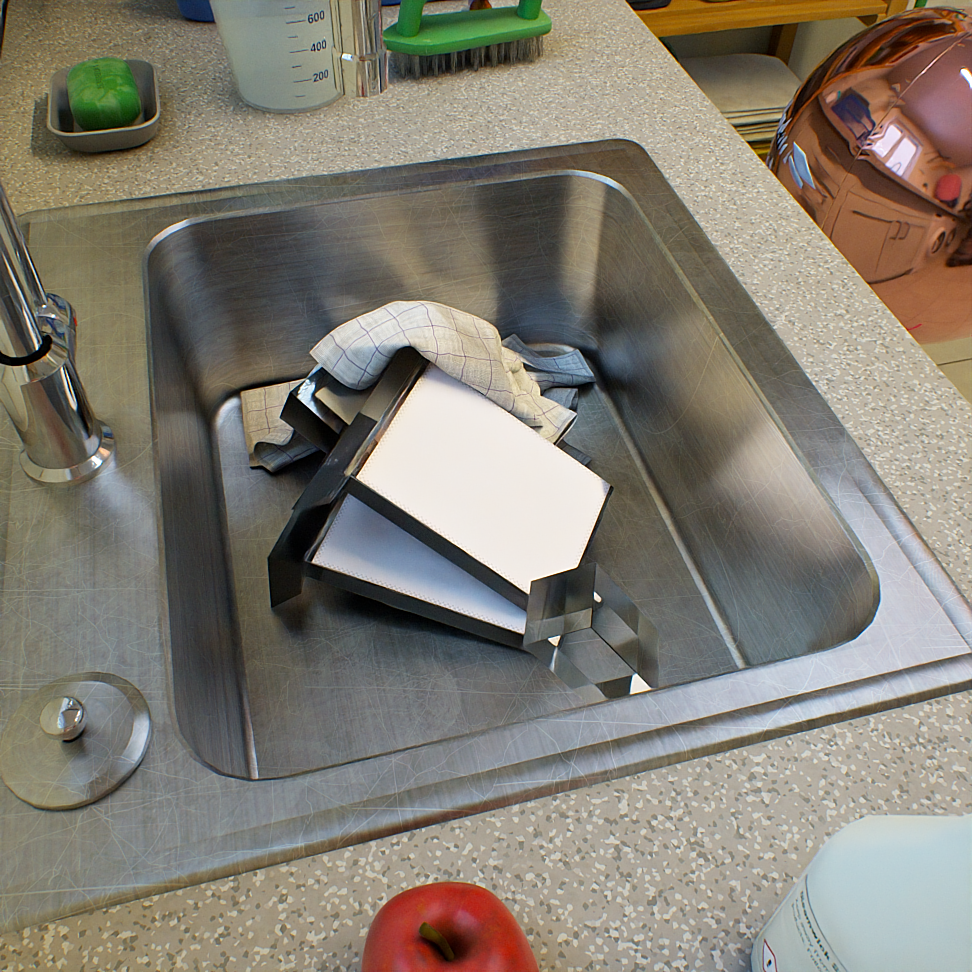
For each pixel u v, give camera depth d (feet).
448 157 2.637
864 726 1.530
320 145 2.668
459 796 1.430
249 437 2.691
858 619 1.746
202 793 1.432
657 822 1.422
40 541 1.736
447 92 2.880
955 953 0.894
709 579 2.362
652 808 1.436
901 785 1.466
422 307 2.305
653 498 2.573
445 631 2.289
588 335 2.886
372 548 2.300
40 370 1.657
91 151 2.601
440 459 2.221
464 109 2.814
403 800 1.425
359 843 1.394
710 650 2.266
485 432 2.319
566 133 2.733
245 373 2.766
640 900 1.348
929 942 0.914
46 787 1.410
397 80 2.924
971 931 0.874
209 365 2.668
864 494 1.842
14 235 1.727
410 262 2.661
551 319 2.914
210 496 2.443
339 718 2.135
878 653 1.610
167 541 1.782
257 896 1.343
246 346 2.709
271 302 2.633
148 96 2.778
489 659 2.240
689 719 1.524
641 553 2.451
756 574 2.135
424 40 2.842
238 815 1.411
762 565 2.105
